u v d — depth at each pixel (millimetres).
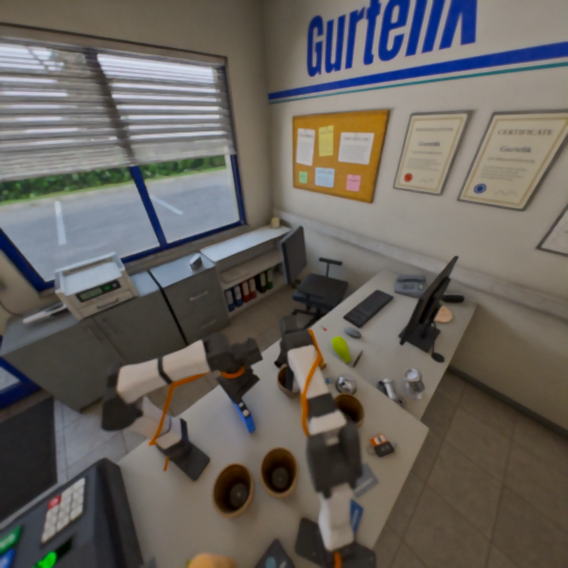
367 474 664
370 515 594
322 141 1858
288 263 1902
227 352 516
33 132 1258
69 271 1519
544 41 915
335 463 384
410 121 1363
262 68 1956
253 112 2066
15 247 1424
